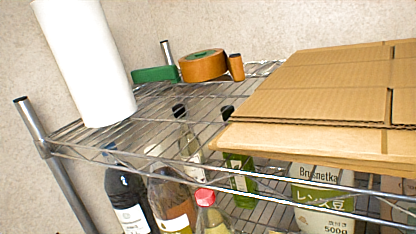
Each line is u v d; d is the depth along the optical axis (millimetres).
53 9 426
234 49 723
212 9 703
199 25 744
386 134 245
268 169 849
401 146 225
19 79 530
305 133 279
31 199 554
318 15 583
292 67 464
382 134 246
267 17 641
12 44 518
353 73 376
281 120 309
